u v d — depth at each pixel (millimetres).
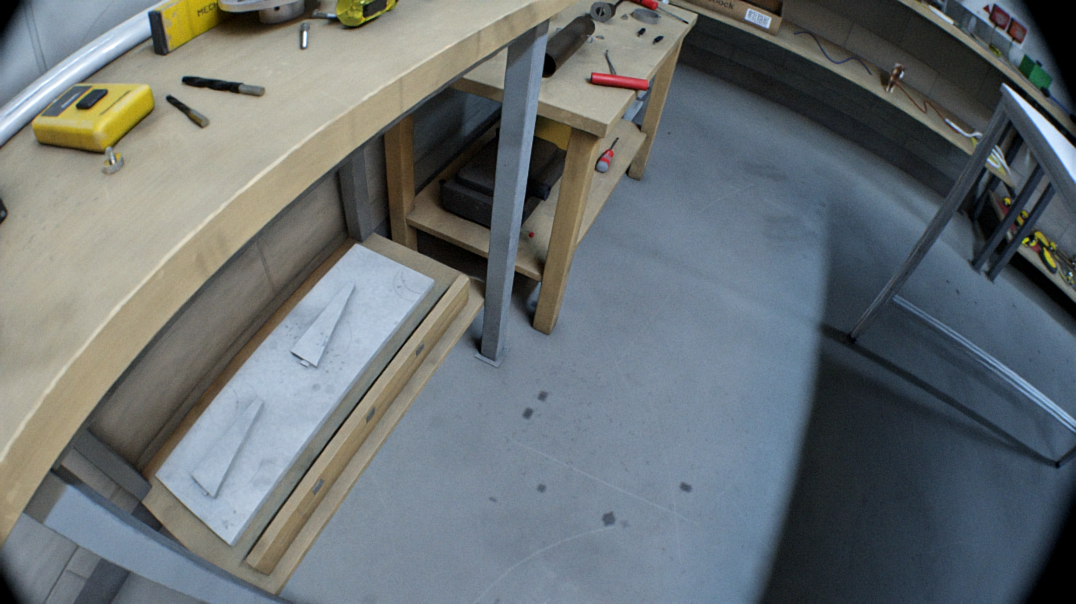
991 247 1607
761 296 1435
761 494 1054
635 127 1583
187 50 378
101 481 656
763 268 1510
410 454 1050
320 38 386
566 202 970
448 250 1415
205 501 715
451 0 458
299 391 871
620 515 1009
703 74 2362
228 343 915
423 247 1413
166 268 225
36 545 499
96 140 261
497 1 465
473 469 1046
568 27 926
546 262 1105
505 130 755
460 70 419
